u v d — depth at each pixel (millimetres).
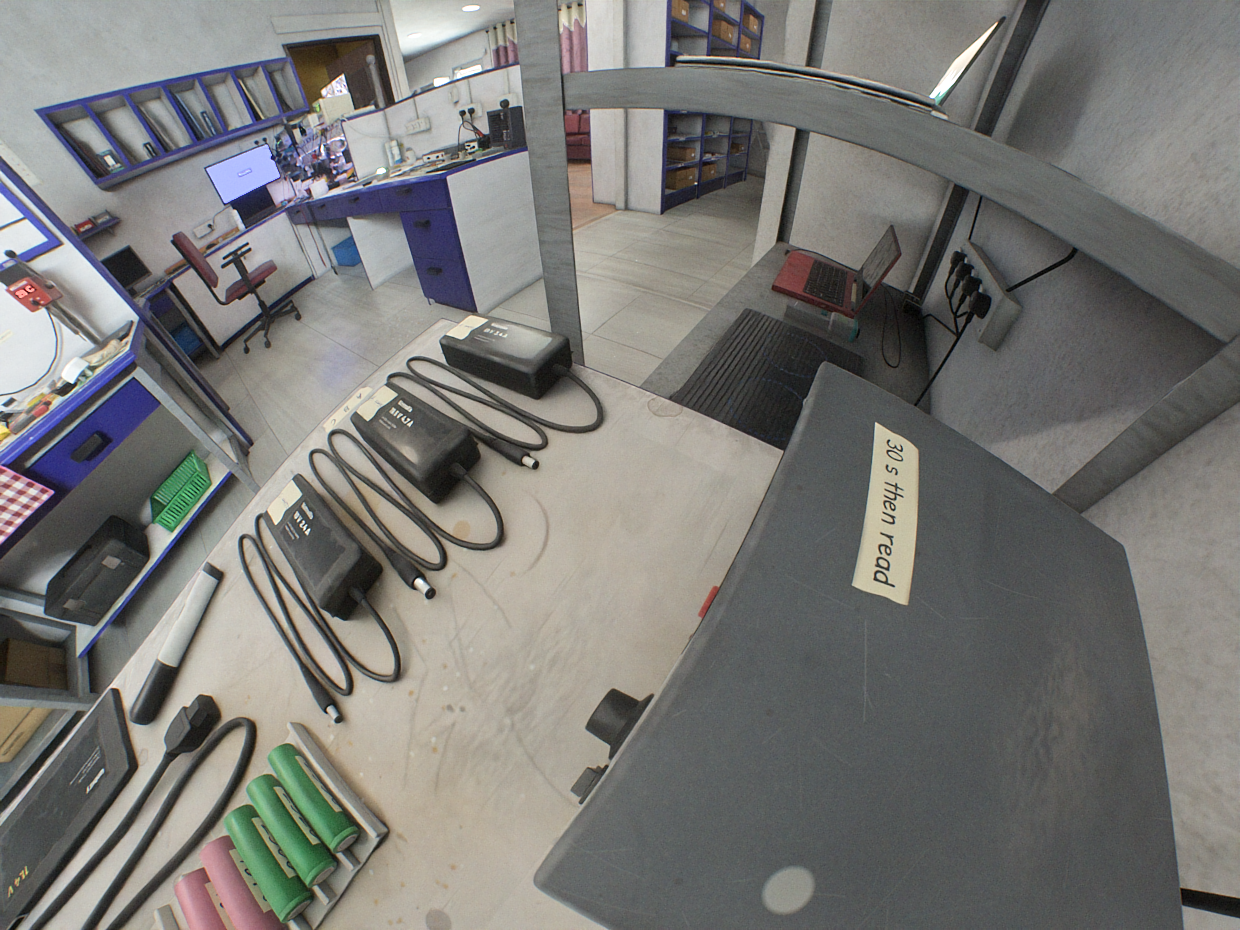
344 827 100
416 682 165
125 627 678
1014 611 83
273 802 96
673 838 59
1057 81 201
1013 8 299
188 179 1209
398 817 119
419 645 177
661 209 2527
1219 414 69
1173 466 92
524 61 148
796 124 130
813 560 98
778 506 108
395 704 156
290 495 194
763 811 62
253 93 1231
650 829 60
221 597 173
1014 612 83
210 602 169
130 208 979
